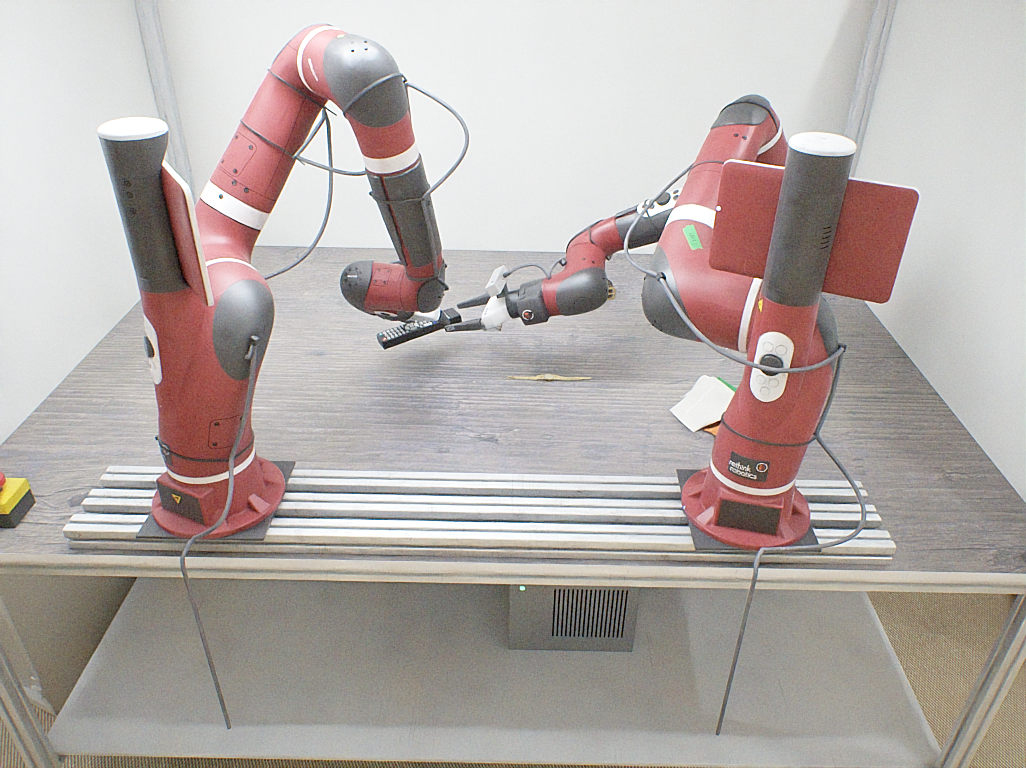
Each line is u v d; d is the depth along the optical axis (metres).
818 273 1.072
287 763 1.868
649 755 1.652
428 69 2.107
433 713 1.726
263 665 1.823
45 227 1.642
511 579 1.310
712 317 1.215
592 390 1.723
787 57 2.084
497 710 1.736
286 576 1.311
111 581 2.021
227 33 2.064
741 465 1.219
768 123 1.405
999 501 1.432
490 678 1.805
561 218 2.322
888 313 1.985
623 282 2.202
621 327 1.975
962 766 1.573
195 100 2.154
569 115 2.167
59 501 1.382
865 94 2.102
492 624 1.938
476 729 1.695
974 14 1.627
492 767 1.869
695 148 2.211
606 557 1.285
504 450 1.533
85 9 1.773
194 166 2.249
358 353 1.840
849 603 2.018
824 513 1.334
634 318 2.018
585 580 1.310
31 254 1.598
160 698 1.744
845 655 1.880
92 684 1.771
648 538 1.274
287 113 1.265
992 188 1.552
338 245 2.372
